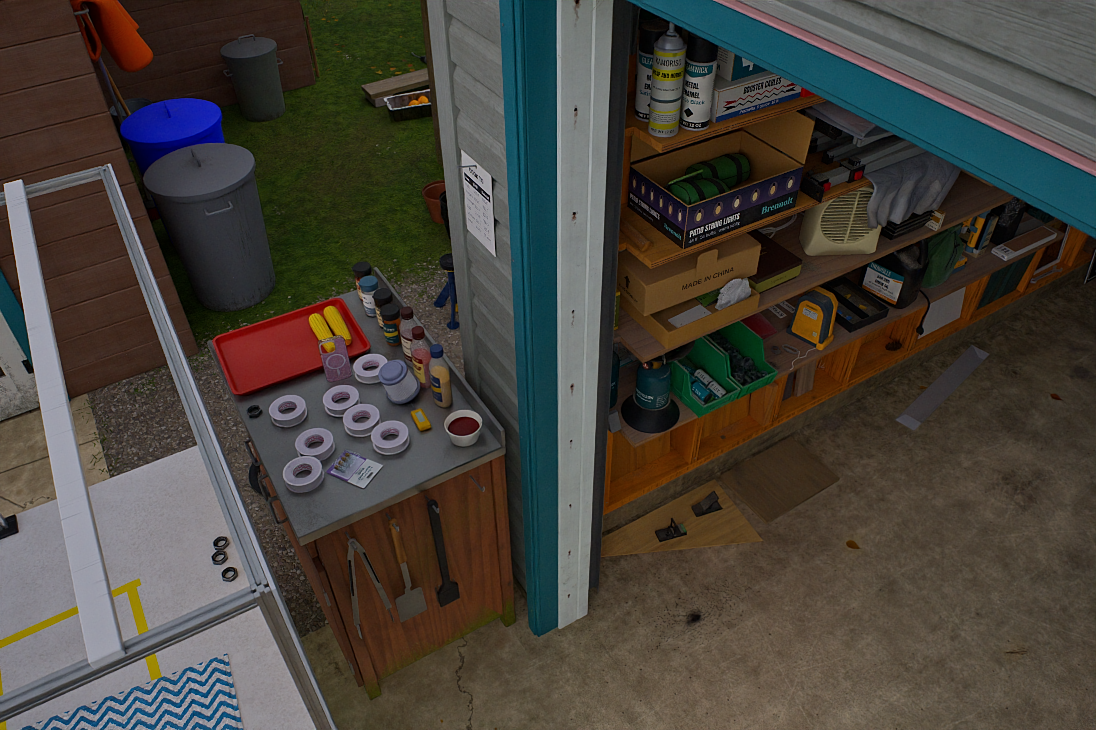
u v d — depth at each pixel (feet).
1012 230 9.994
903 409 11.574
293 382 7.769
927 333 12.019
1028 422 11.361
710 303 7.469
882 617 9.161
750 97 5.950
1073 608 9.193
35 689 2.880
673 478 10.201
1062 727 8.184
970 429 11.275
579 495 7.697
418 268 14.164
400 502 6.990
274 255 14.498
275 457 7.074
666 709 8.414
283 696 5.757
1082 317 13.071
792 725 8.269
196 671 5.879
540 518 7.651
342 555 6.988
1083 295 13.500
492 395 7.668
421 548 7.524
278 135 17.901
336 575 7.027
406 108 18.103
